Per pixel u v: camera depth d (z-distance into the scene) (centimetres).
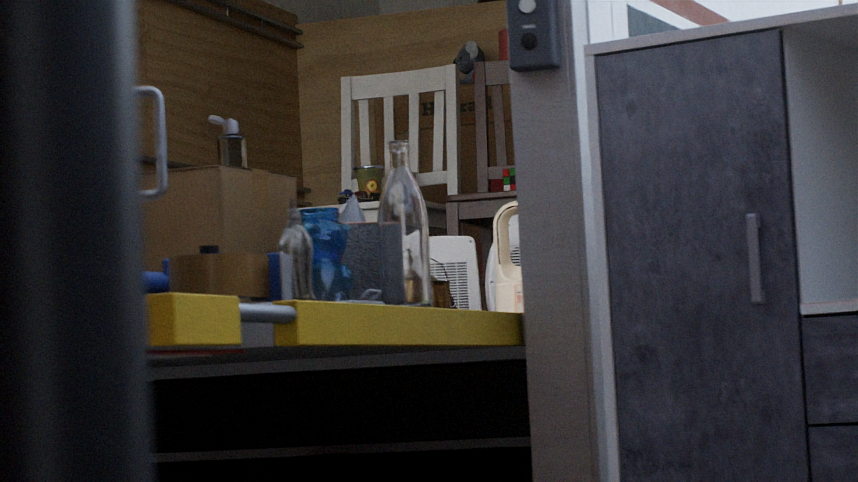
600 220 265.2
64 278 59.2
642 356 261.3
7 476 58.6
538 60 296.8
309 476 349.1
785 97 252.4
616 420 263.4
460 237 498.5
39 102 59.3
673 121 259.8
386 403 316.3
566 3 300.3
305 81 753.5
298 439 320.8
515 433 309.3
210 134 675.9
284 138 737.7
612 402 263.5
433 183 641.0
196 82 668.3
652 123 261.5
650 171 261.4
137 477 60.7
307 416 320.5
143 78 630.9
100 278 59.9
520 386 309.4
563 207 299.0
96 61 60.5
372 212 603.3
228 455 370.6
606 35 318.9
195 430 326.6
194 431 326.7
